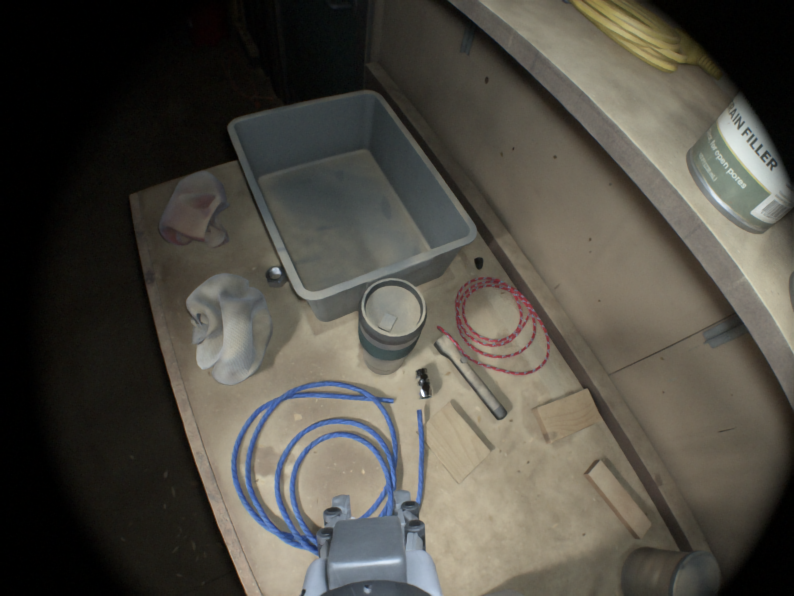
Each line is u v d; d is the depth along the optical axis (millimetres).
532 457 552
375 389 552
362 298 410
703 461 481
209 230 582
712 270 181
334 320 586
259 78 2066
